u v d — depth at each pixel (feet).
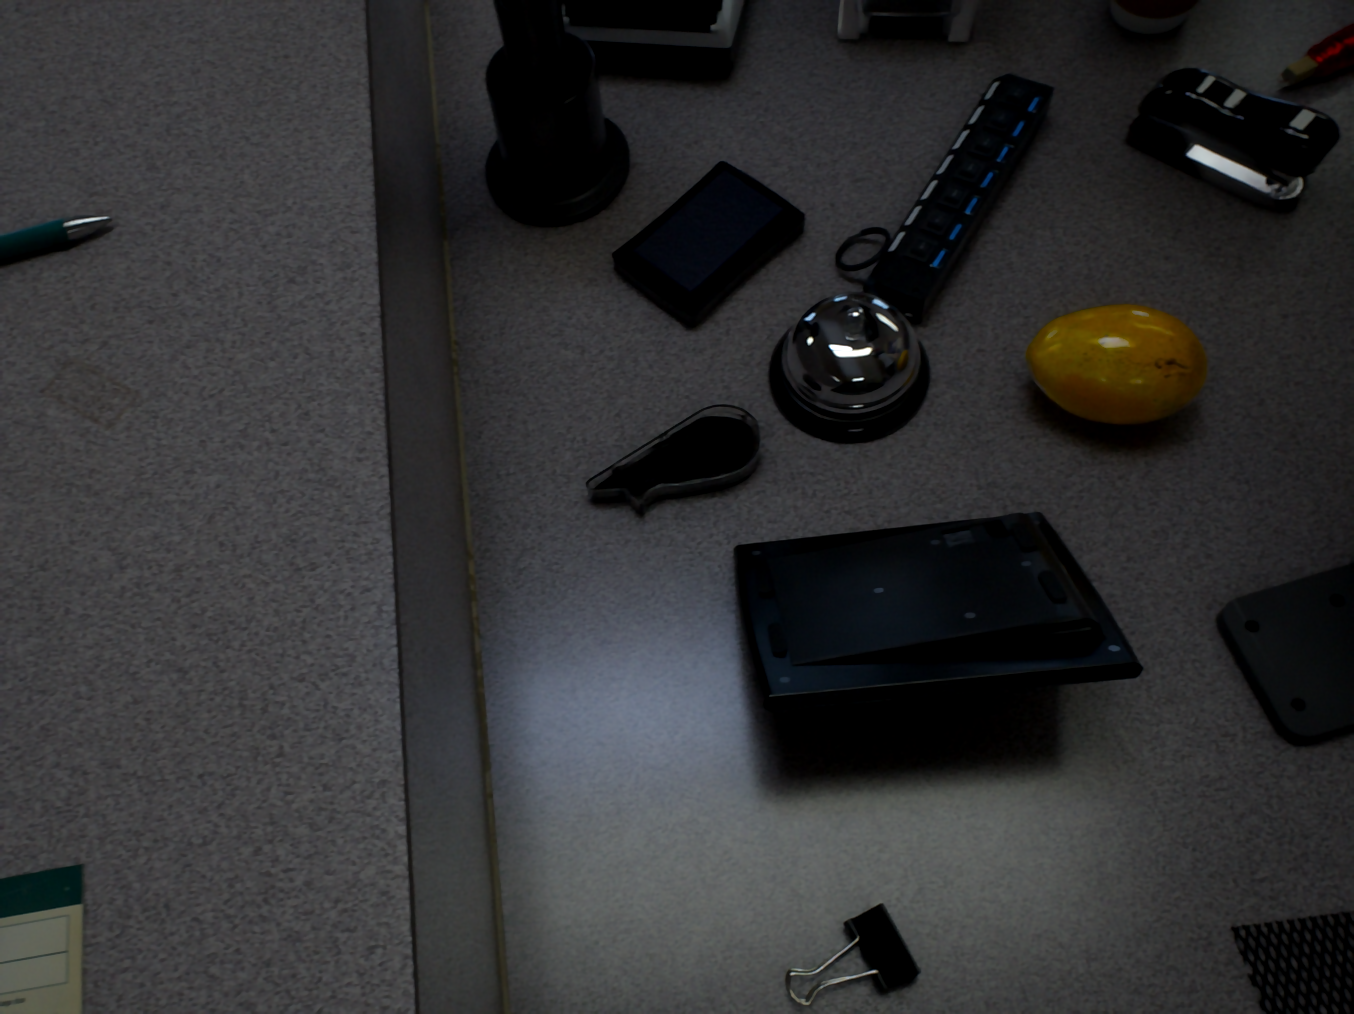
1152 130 2.349
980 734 1.967
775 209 2.380
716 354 2.337
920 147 2.461
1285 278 2.214
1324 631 1.915
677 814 1.991
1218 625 1.969
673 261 2.368
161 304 1.827
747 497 2.204
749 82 2.600
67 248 1.904
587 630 2.147
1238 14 2.471
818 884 1.912
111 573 1.648
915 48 2.567
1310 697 1.878
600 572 2.189
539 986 1.915
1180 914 1.814
